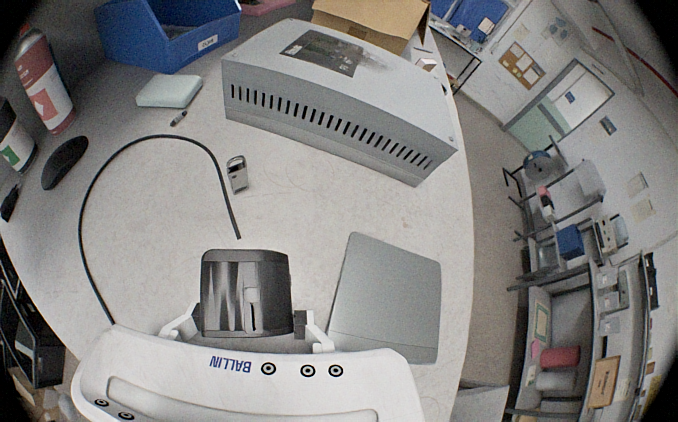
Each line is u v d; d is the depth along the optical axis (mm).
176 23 325
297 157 266
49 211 117
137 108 220
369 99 208
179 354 85
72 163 147
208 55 310
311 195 249
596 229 1081
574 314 1150
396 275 229
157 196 190
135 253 159
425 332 203
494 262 1692
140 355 73
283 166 254
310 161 269
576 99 1957
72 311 100
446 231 292
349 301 197
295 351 175
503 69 2388
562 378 784
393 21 370
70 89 176
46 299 82
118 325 83
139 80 240
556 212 1809
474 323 1360
